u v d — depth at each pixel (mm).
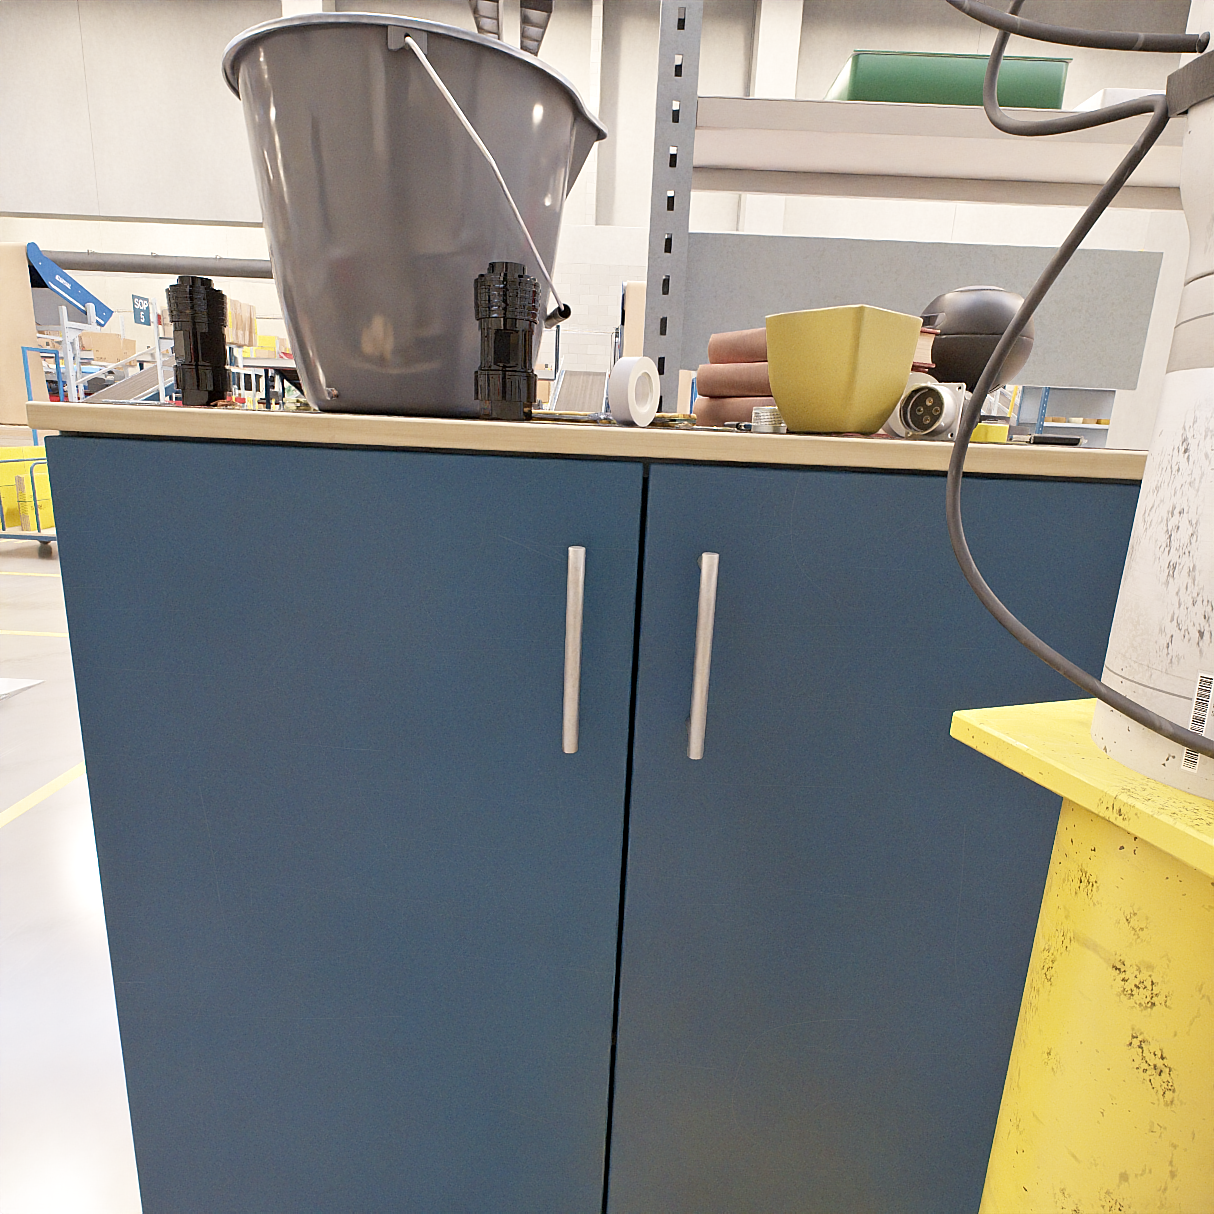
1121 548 561
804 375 572
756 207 15481
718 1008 661
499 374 556
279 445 562
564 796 617
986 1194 356
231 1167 713
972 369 773
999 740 303
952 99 939
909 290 1031
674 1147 697
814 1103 683
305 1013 671
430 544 570
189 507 567
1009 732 305
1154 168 1093
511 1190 713
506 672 593
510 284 541
